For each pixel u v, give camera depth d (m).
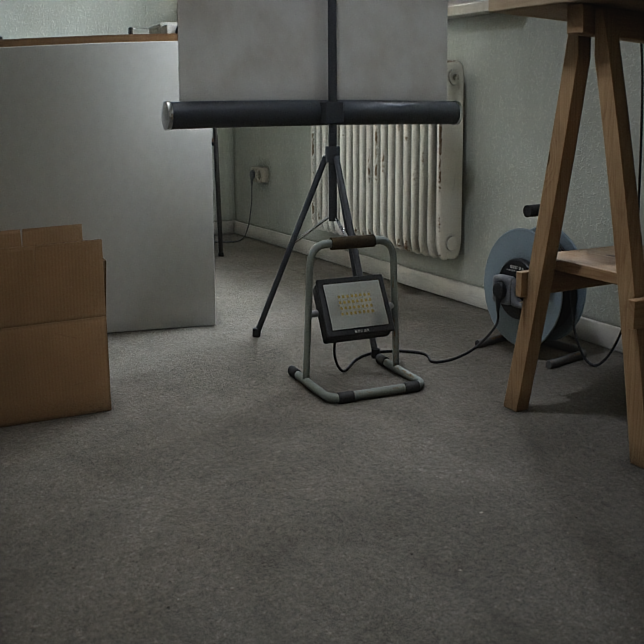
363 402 1.952
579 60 1.596
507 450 1.660
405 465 1.600
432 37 2.551
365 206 3.242
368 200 3.191
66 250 1.791
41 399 1.835
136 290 2.595
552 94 2.463
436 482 1.523
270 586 1.193
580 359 2.261
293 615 1.121
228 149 4.631
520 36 2.555
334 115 2.365
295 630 1.087
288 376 2.151
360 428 1.792
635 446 1.563
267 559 1.267
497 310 2.264
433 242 2.870
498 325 2.348
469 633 1.071
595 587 1.162
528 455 1.633
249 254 4.002
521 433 1.746
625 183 1.529
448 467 1.587
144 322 2.620
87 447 1.700
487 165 2.770
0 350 1.776
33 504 1.445
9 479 1.545
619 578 1.182
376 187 3.137
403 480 1.535
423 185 2.873
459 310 2.837
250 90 2.291
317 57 2.372
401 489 1.498
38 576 1.212
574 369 2.174
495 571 1.218
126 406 1.941
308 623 1.103
